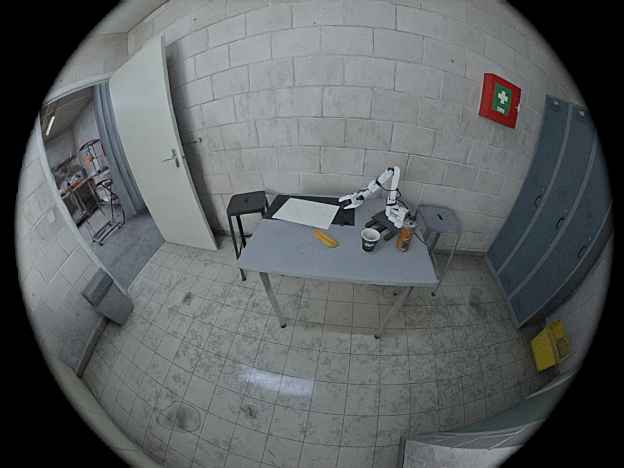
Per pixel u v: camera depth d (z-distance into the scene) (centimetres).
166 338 104.7
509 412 36.2
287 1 62.0
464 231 147.9
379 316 125.3
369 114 106.8
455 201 131.8
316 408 78.7
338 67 90.4
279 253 76.1
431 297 132.8
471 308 118.2
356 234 84.2
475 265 153.1
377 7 58.8
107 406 41.9
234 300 137.6
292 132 122.7
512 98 62.2
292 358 104.0
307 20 71.3
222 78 99.9
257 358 103.0
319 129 118.9
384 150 120.8
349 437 63.4
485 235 144.6
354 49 81.1
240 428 65.6
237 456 50.4
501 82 59.3
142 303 124.9
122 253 174.6
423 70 80.1
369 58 83.3
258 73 97.4
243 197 133.2
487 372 74.6
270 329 120.0
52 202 49.2
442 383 79.6
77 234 77.0
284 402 81.4
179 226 168.4
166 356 93.6
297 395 85.1
